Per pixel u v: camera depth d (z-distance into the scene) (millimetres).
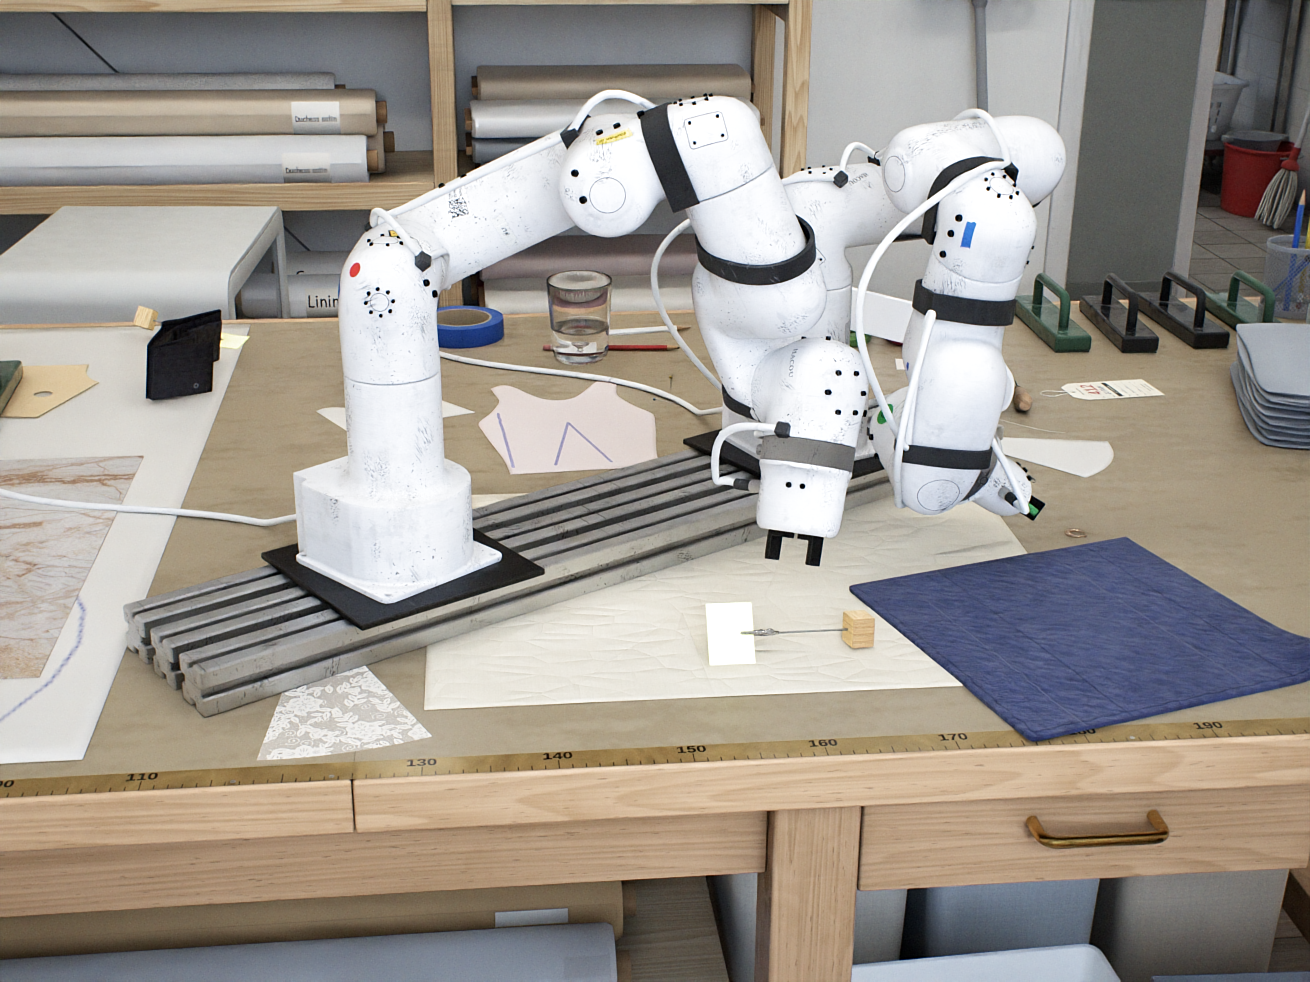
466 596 1439
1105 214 5371
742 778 1284
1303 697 1380
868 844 1387
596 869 1389
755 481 1454
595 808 1280
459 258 1487
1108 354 2218
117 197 3279
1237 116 7642
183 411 1984
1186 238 5414
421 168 3563
